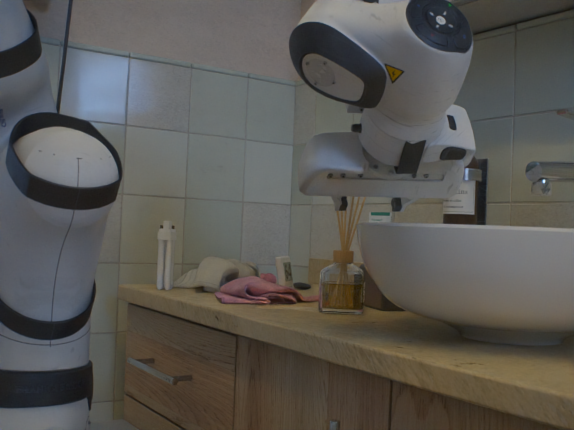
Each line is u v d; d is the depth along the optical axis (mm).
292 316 1017
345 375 837
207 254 1662
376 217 1403
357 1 704
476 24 1252
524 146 1203
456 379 665
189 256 1637
